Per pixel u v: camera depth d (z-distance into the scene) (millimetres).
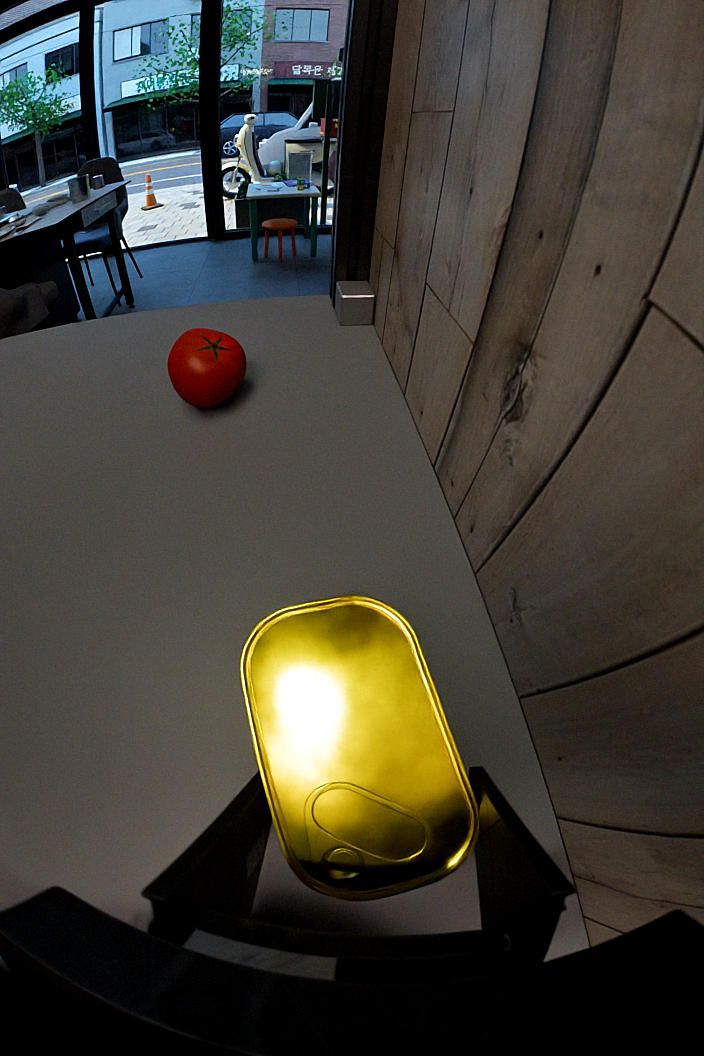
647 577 88
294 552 211
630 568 96
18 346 338
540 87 98
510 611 170
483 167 153
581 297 111
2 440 237
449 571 210
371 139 290
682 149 57
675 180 63
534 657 146
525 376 151
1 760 78
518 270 144
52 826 64
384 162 299
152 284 2112
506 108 122
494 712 150
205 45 1590
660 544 85
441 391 242
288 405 300
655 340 84
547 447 140
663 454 85
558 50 81
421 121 208
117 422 269
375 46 227
